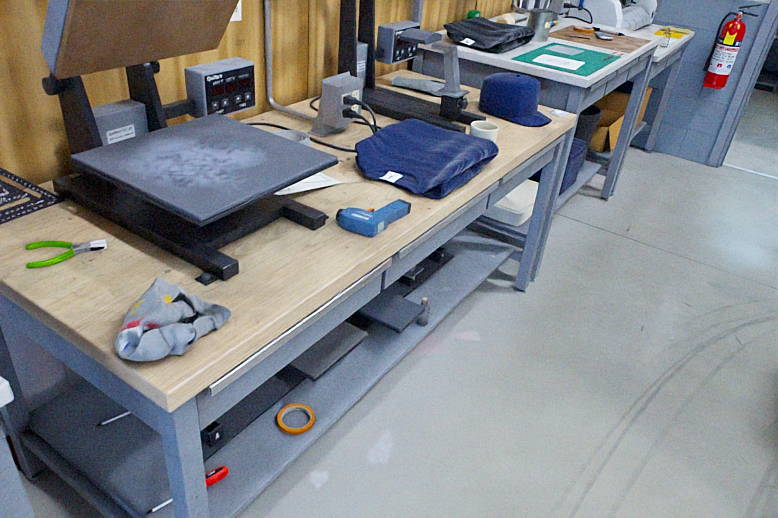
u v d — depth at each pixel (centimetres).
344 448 180.0
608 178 336.5
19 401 149.3
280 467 148.5
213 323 99.8
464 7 281.4
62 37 103.6
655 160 405.0
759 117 511.8
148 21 113.6
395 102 203.6
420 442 184.3
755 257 301.7
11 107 130.8
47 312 102.0
